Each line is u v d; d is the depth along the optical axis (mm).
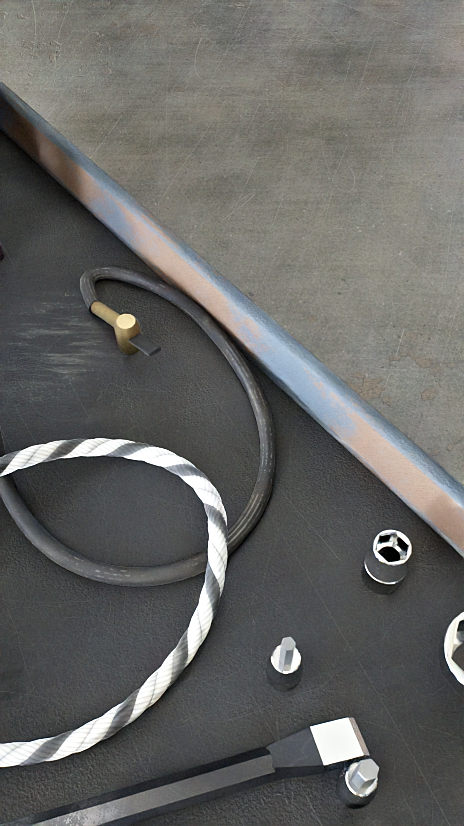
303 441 472
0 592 423
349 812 363
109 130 857
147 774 373
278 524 442
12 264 555
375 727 383
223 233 768
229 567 429
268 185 805
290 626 411
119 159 830
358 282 730
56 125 863
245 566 429
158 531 441
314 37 946
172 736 382
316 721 385
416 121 857
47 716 388
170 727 384
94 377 500
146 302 534
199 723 385
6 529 443
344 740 371
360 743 369
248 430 477
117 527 443
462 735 380
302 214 781
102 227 574
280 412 484
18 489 457
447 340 692
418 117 861
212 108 875
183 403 488
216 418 482
